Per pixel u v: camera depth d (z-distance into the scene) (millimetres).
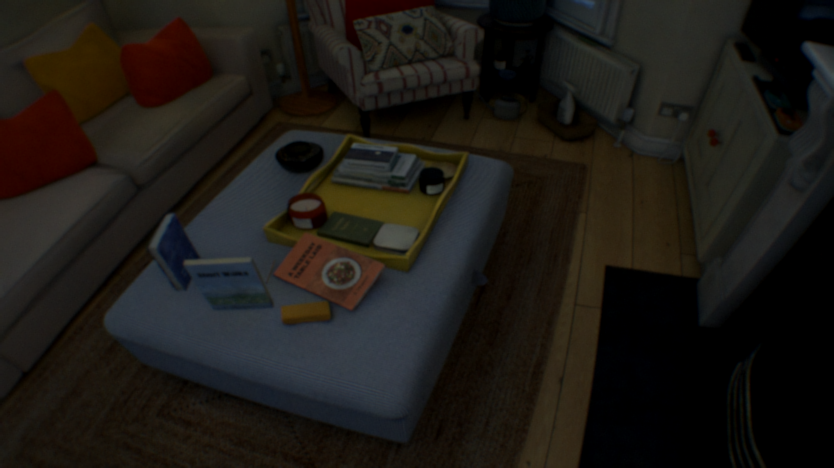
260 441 1444
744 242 1554
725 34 1977
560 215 2213
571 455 1407
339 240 1462
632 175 2442
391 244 1422
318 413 1268
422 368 1185
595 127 2640
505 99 2819
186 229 1517
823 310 1223
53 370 1600
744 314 1522
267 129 2771
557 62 2767
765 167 1477
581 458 1395
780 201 1353
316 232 1492
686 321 1765
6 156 1620
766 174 1496
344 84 2511
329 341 1214
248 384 1244
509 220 2194
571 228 2155
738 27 1934
